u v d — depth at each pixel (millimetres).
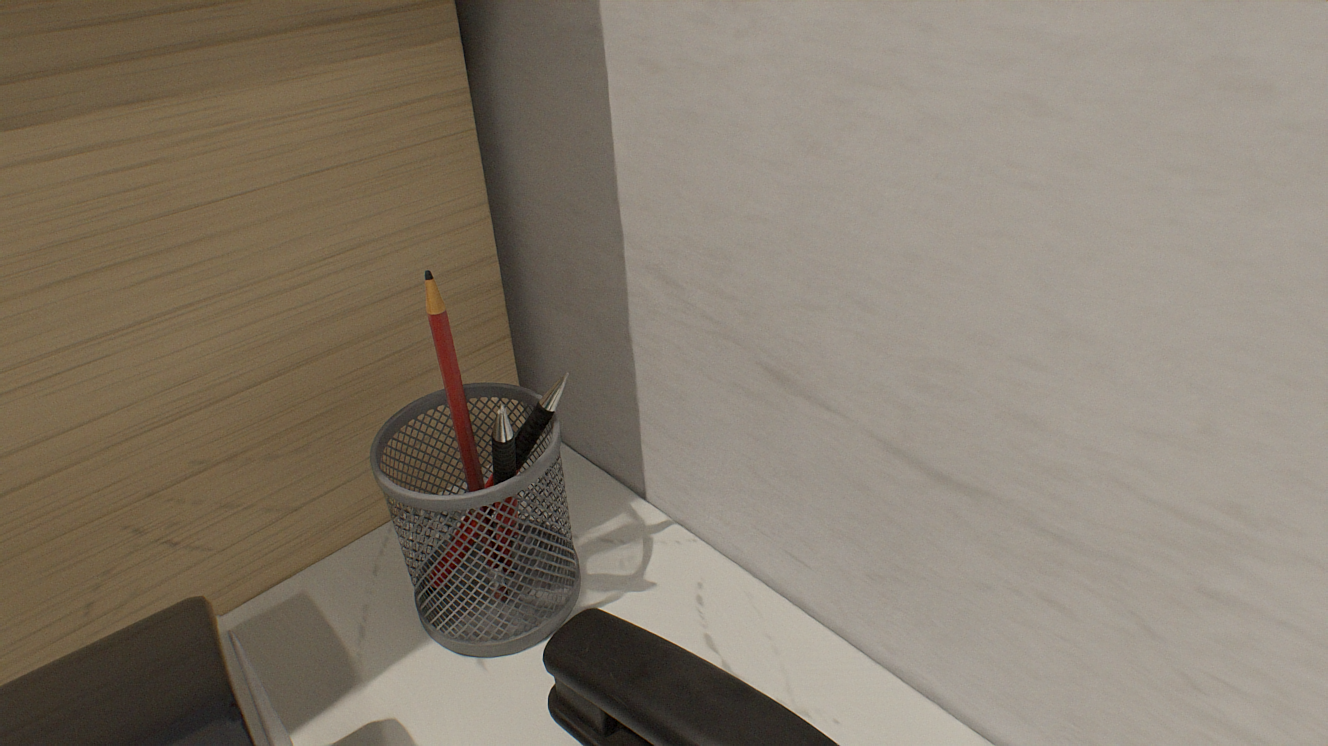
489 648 356
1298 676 217
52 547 325
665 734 268
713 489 394
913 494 295
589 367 435
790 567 373
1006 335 240
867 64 236
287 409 374
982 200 227
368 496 426
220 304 334
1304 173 171
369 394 402
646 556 407
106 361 313
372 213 366
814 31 245
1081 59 194
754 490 369
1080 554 252
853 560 336
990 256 233
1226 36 171
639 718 276
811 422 320
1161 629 242
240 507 377
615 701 284
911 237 250
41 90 267
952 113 223
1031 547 265
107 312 306
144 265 309
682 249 335
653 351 383
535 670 353
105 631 354
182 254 317
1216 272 191
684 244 333
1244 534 212
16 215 275
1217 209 186
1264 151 174
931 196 239
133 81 284
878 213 255
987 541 278
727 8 266
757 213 295
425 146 371
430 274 287
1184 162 187
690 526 426
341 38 327
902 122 236
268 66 312
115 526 340
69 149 279
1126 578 243
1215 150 181
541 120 372
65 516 324
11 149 268
